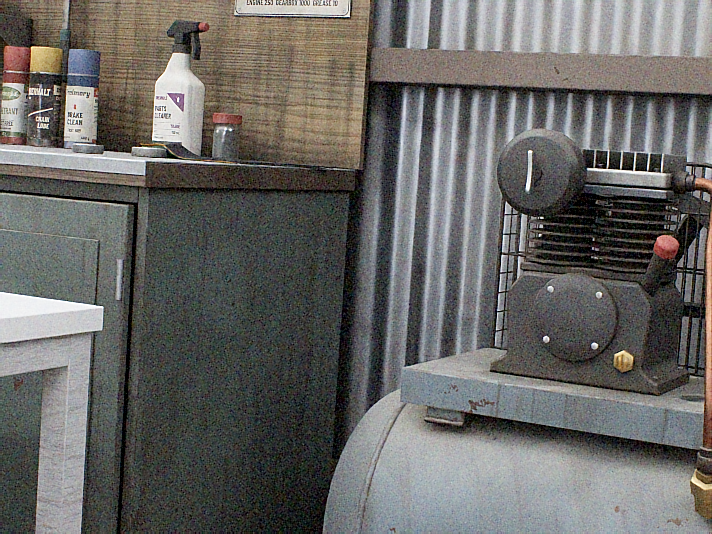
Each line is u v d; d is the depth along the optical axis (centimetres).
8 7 300.4
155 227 208.6
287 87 268.1
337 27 262.3
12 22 292.1
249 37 271.7
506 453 191.7
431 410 197.7
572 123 255.5
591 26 251.6
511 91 259.3
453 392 195.2
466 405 194.3
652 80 236.4
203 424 225.4
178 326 216.4
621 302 190.3
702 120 243.5
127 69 286.0
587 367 193.0
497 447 192.9
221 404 229.5
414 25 268.6
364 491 196.2
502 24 261.3
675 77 234.5
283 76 268.4
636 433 182.9
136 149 237.5
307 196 247.5
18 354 170.3
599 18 250.8
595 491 183.5
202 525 228.1
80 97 276.1
